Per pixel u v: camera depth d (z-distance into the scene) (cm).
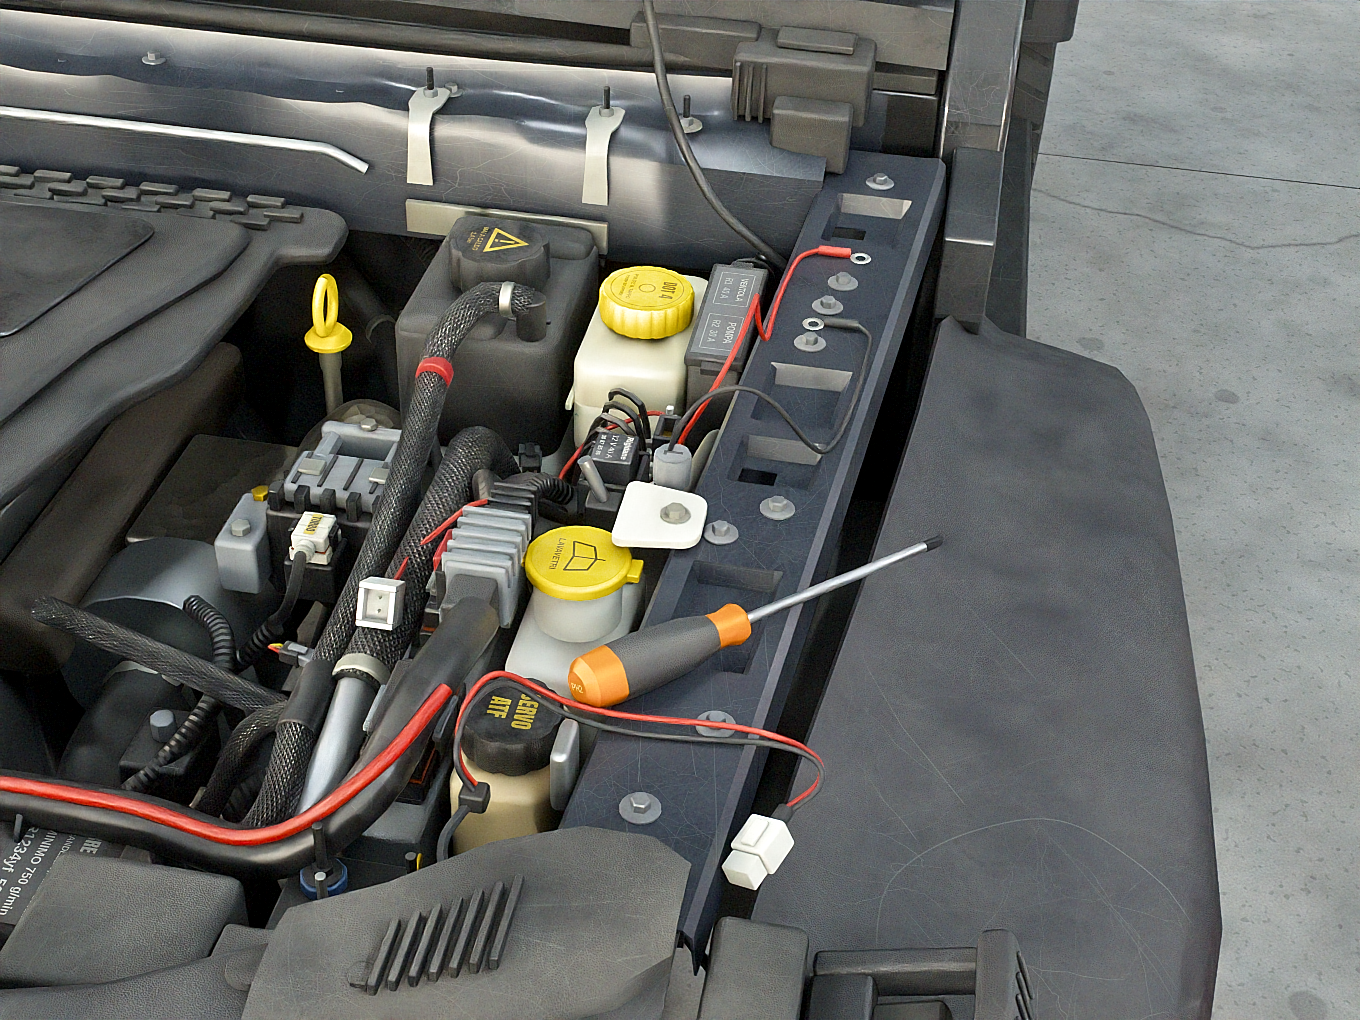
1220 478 297.0
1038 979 87.3
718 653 97.9
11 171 140.6
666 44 137.2
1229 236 366.7
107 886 86.1
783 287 122.8
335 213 138.9
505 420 128.4
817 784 88.7
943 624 105.7
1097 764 98.6
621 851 83.8
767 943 82.2
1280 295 347.7
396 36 138.5
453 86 138.7
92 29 142.3
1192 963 90.3
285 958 77.8
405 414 130.0
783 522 104.4
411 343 125.8
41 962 82.3
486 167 137.4
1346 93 428.4
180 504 132.0
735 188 134.9
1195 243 363.6
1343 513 290.4
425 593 106.3
